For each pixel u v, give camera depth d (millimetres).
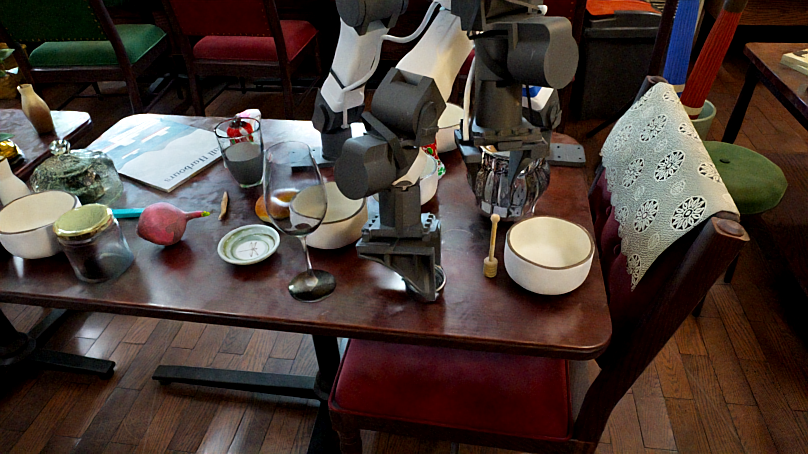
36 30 2225
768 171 1387
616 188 914
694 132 811
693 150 760
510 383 936
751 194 1326
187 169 1066
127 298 792
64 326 1616
